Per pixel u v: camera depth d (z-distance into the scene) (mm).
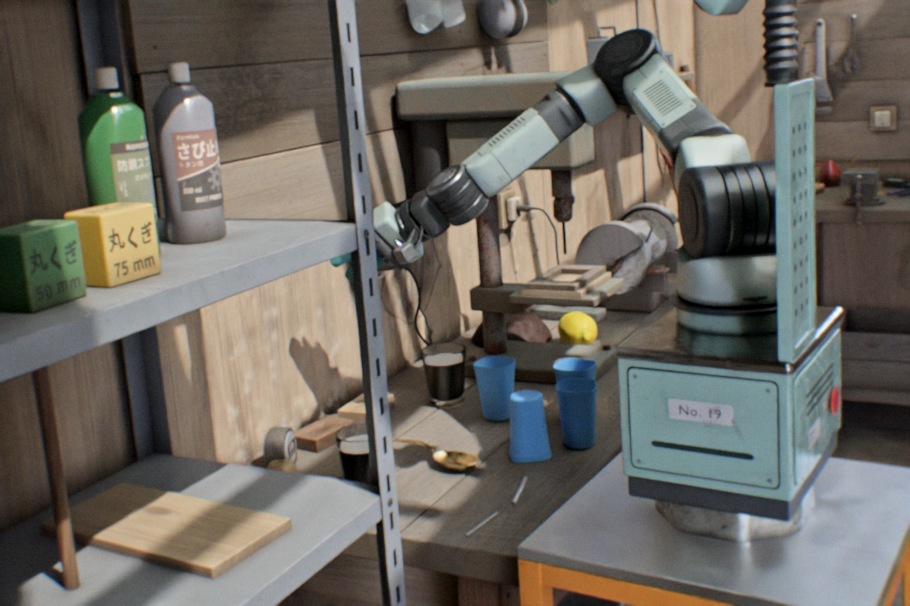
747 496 1221
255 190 1705
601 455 1653
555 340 2297
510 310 2068
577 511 1384
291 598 1850
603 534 1316
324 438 1756
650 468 1271
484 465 1646
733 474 1217
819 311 1356
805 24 3886
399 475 1632
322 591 1649
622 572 1230
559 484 1557
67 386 1396
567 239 2971
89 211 1002
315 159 1851
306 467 1690
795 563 1212
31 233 904
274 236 1213
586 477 1574
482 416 1863
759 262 1290
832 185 3821
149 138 1494
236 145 1661
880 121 3802
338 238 1222
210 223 1201
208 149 1192
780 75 1133
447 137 2038
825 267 4042
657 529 1319
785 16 1121
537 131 1607
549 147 1619
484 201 1626
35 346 844
